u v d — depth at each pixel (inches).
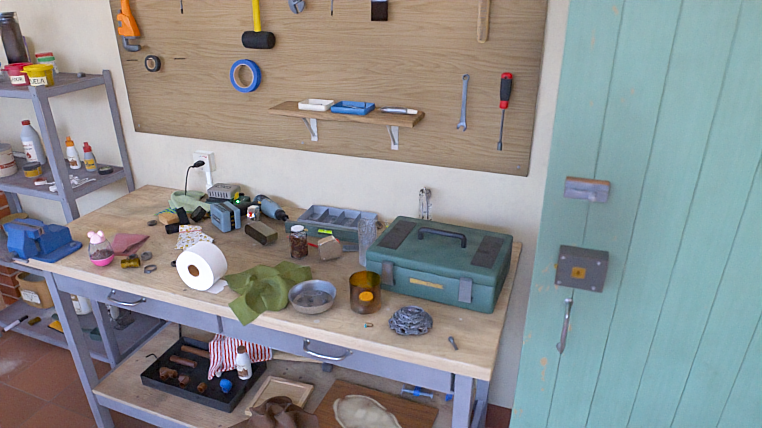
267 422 69.16
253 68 67.93
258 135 73.93
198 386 75.89
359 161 70.66
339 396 75.05
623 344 45.64
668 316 43.09
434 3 58.14
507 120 60.74
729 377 43.37
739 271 39.52
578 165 40.62
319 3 62.79
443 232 56.72
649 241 41.09
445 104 62.56
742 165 36.44
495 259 54.04
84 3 75.89
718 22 33.44
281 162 75.23
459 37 58.74
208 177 80.73
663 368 45.22
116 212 76.19
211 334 88.99
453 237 56.45
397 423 70.39
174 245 66.77
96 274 60.27
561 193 42.03
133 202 79.55
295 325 51.80
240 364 77.32
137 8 72.23
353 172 71.70
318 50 65.38
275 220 73.49
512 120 60.53
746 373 42.68
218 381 78.45
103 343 92.87
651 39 35.27
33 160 86.72
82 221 73.41
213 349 82.64
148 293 58.07
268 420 69.19
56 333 95.35
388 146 67.52
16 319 99.16
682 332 43.23
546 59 57.05
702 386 44.60
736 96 34.82
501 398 79.08
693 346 43.39
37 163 82.84
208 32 69.84
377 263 55.96
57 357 97.24
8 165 82.64
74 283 66.34
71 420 83.15
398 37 61.17
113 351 87.94
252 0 64.00
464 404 51.36
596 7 35.66
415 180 68.89
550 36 55.93
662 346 44.40
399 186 70.10
